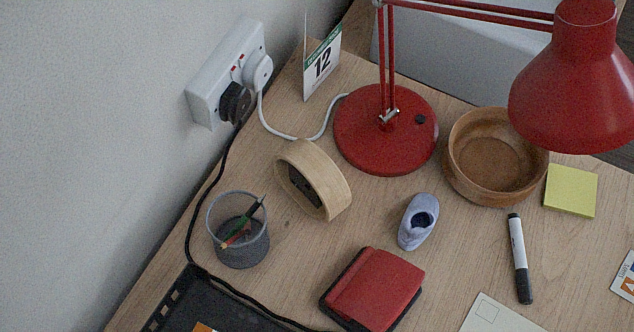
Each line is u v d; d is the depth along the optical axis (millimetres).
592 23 554
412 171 987
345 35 1265
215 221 901
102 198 743
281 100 1047
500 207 963
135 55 674
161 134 811
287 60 1141
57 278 729
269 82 1104
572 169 984
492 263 921
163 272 906
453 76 1142
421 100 1030
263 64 870
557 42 586
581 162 1002
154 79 733
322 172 853
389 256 864
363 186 976
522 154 993
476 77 1114
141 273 951
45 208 645
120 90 677
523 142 993
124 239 846
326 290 880
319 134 1010
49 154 611
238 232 934
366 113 1014
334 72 1075
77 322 826
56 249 699
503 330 873
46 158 609
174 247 924
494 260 923
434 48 1106
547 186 970
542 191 977
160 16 685
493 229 946
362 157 979
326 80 1067
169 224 968
